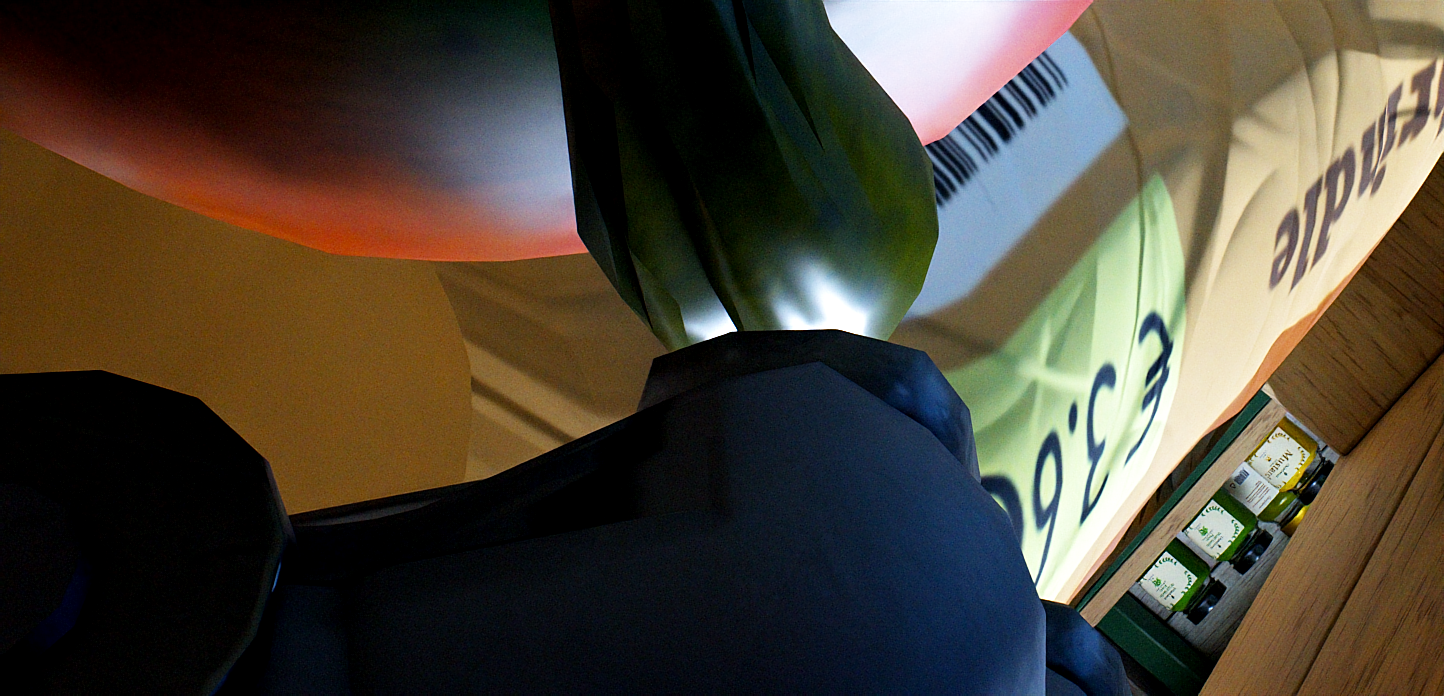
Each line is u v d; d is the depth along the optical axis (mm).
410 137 105
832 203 85
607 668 63
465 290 242
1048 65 297
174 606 63
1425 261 975
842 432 66
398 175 106
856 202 86
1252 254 328
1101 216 291
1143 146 303
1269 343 351
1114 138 300
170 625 63
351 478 250
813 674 63
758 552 64
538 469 67
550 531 65
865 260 87
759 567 63
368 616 63
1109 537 313
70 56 105
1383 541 796
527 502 66
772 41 83
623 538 64
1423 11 377
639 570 63
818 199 85
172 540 64
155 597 63
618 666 63
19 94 107
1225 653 907
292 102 104
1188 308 309
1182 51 320
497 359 244
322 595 64
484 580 63
